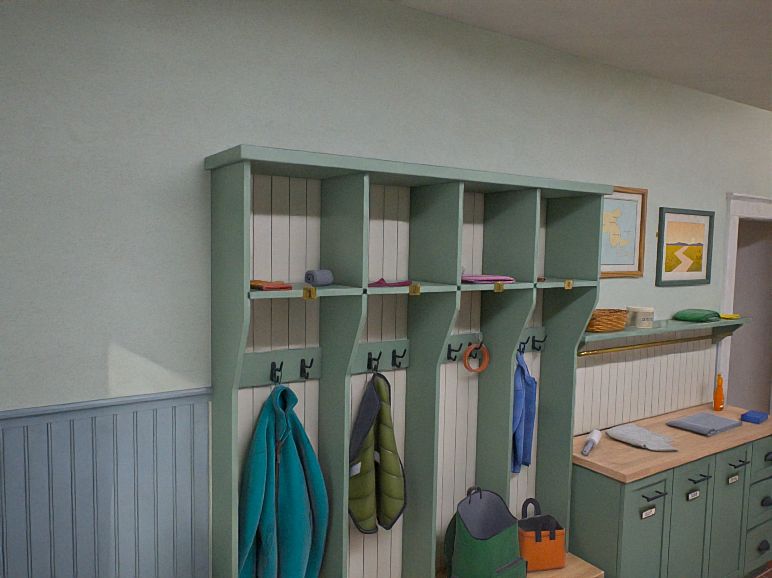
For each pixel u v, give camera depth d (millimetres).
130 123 1722
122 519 1790
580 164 2816
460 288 2066
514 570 2215
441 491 2477
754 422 3206
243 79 1894
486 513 2412
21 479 1636
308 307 2071
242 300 1644
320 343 2096
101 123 1680
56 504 1688
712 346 3586
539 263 2696
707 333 3543
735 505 3038
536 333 2694
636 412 3204
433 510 2208
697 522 2841
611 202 2958
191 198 1834
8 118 1559
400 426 2332
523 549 2493
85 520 1734
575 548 2696
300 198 2022
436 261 2146
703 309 3316
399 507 2165
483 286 2125
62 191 1640
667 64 2851
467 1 2156
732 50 2632
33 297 1621
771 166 3841
